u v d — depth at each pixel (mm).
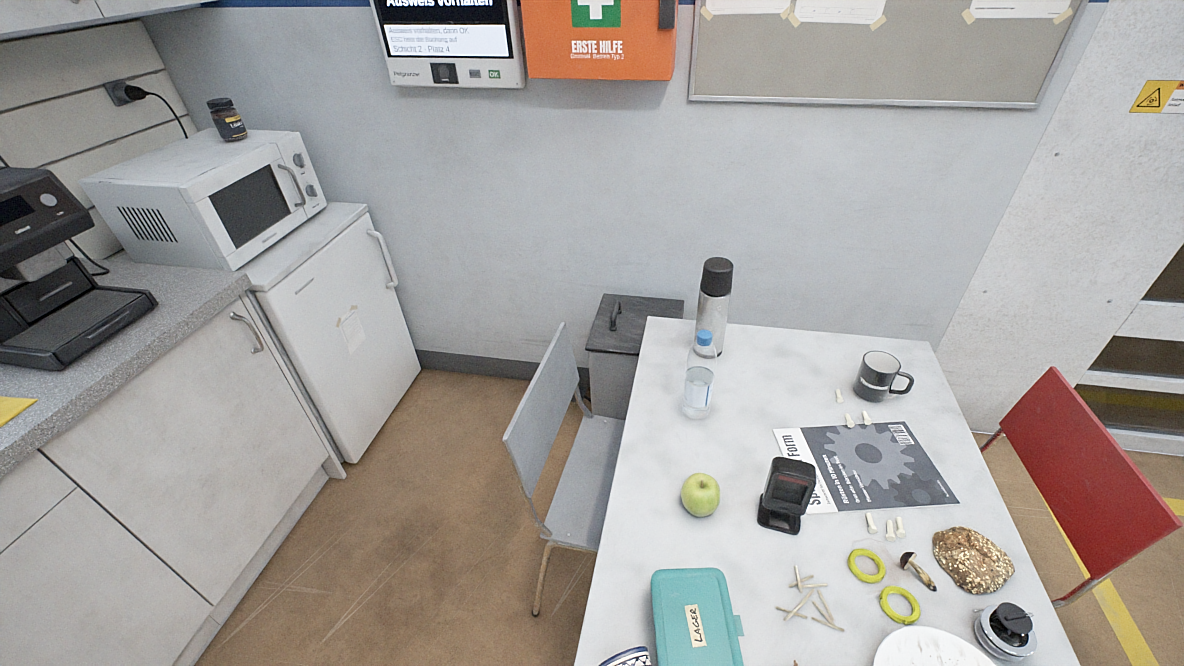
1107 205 1464
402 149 1759
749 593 865
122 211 1421
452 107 1636
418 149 1748
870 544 927
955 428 1130
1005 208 1517
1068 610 1529
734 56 1392
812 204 1616
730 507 992
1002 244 1586
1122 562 960
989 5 1228
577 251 1882
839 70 1367
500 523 1798
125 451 1173
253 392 1506
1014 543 922
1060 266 1595
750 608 846
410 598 1604
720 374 1283
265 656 1485
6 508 973
